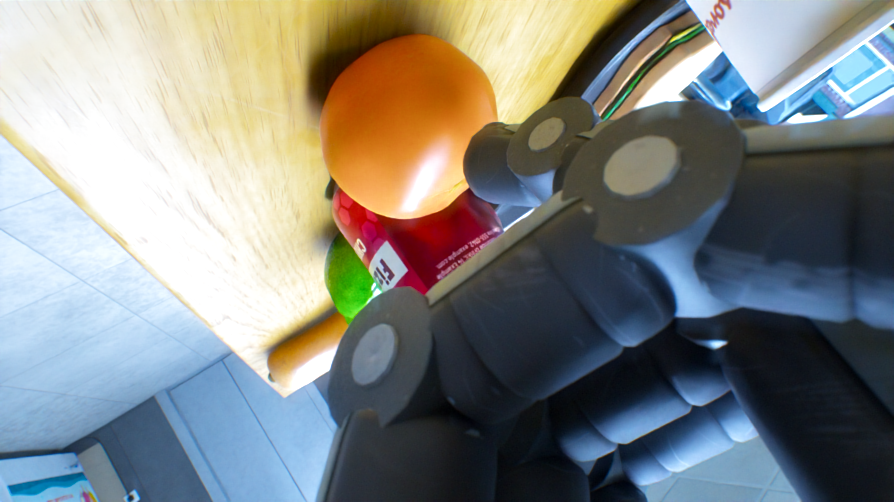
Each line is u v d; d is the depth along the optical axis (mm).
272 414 3976
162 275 180
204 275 204
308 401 4099
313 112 151
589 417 56
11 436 2588
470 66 133
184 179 139
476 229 190
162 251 165
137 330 2447
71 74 90
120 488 3387
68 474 3114
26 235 1384
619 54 247
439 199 146
